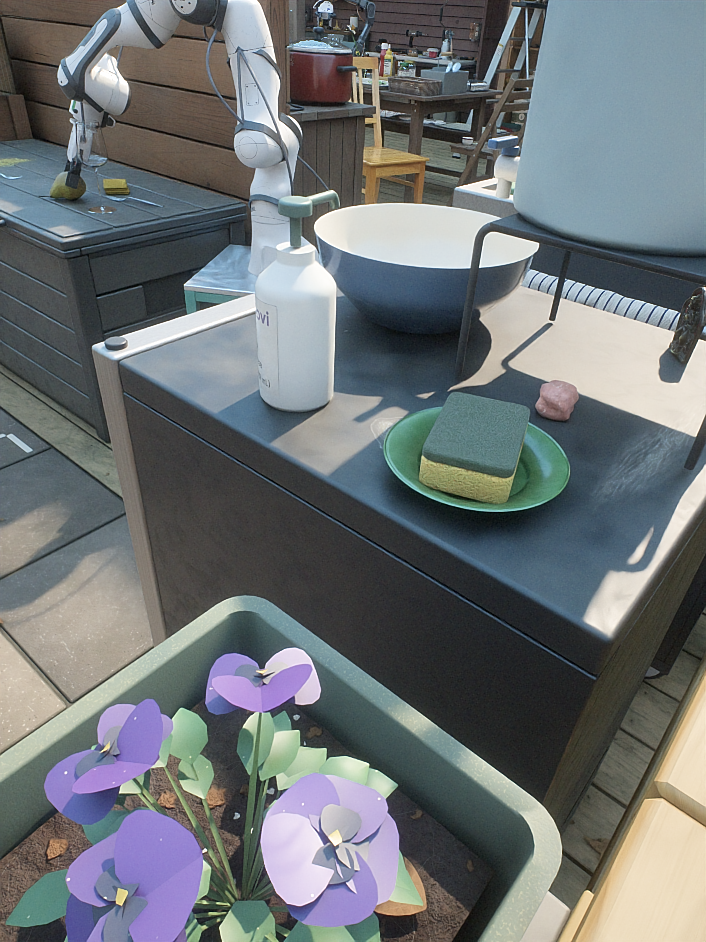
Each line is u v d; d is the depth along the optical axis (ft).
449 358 2.165
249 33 4.868
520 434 1.531
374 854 0.638
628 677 2.117
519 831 0.879
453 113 24.206
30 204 6.060
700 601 3.691
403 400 1.914
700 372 2.179
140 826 0.603
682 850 0.749
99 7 7.187
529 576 1.337
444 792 0.960
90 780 0.661
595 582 1.333
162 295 6.409
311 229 7.588
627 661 1.741
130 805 0.956
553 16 1.518
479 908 1.006
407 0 24.596
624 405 1.961
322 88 7.008
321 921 0.585
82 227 5.559
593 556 1.398
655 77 1.364
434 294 2.024
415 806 0.971
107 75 5.489
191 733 0.891
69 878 0.587
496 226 1.727
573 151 1.534
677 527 1.494
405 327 2.233
